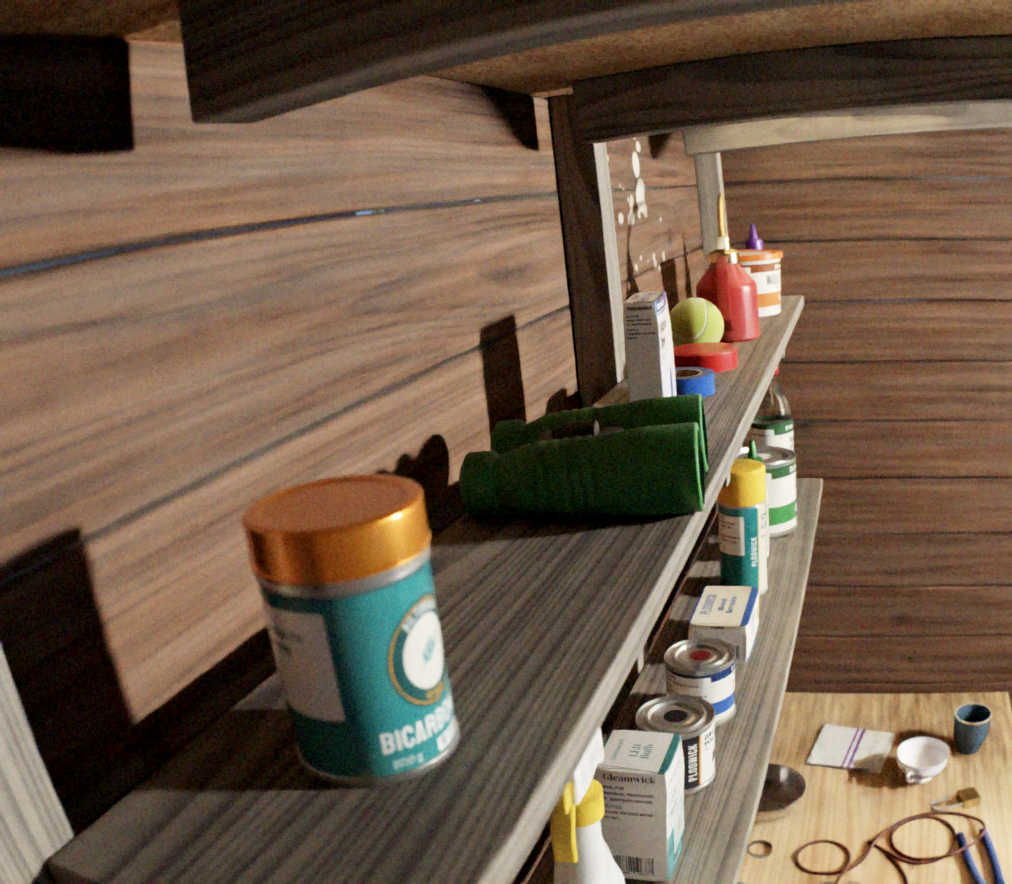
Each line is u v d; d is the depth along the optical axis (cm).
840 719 174.4
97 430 36.6
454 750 33.6
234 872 26.7
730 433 72.5
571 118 89.9
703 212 168.6
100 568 36.6
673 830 68.9
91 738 35.1
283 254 49.5
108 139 36.2
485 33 28.9
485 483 56.5
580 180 91.5
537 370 86.6
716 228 168.6
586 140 82.0
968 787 140.4
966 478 168.1
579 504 55.3
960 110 112.9
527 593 47.2
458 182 70.6
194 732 41.7
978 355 160.6
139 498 39.1
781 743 170.1
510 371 80.4
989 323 158.2
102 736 35.8
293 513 31.2
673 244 145.1
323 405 53.5
